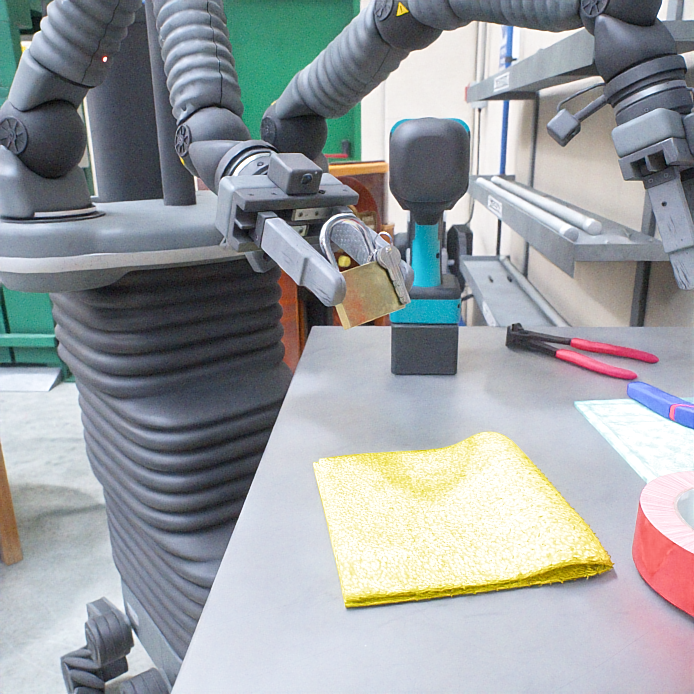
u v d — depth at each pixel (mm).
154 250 876
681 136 579
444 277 797
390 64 915
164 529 1035
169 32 652
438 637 373
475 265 2501
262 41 4252
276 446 601
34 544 2010
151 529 1058
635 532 428
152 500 1024
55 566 1906
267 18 4210
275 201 532
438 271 755
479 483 507
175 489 1005
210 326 1041
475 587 405
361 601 397
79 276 869
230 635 376
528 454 579
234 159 584
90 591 1800
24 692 1477
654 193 590
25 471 2445
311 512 496
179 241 885
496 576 411
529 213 1426
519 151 2465
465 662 355
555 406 678
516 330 876
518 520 452
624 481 533
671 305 1138
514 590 410
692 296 1060
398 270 507
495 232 3009
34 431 2773
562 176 1855
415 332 753
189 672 351
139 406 1002
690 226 579
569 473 547
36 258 843
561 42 1080
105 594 1787
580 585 413
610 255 1000
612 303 1437
